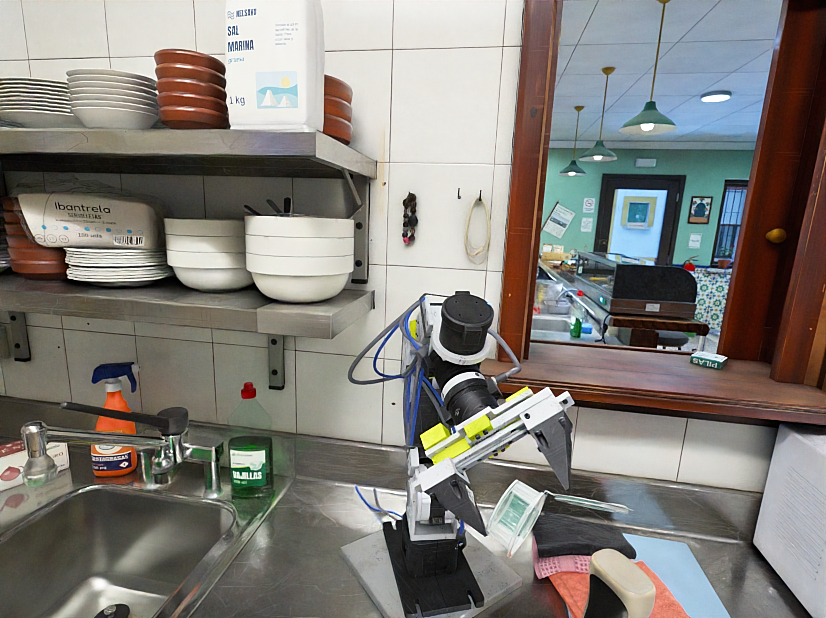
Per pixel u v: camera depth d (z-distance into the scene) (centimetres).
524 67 77.3
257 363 100.6
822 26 82.8
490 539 85.4
